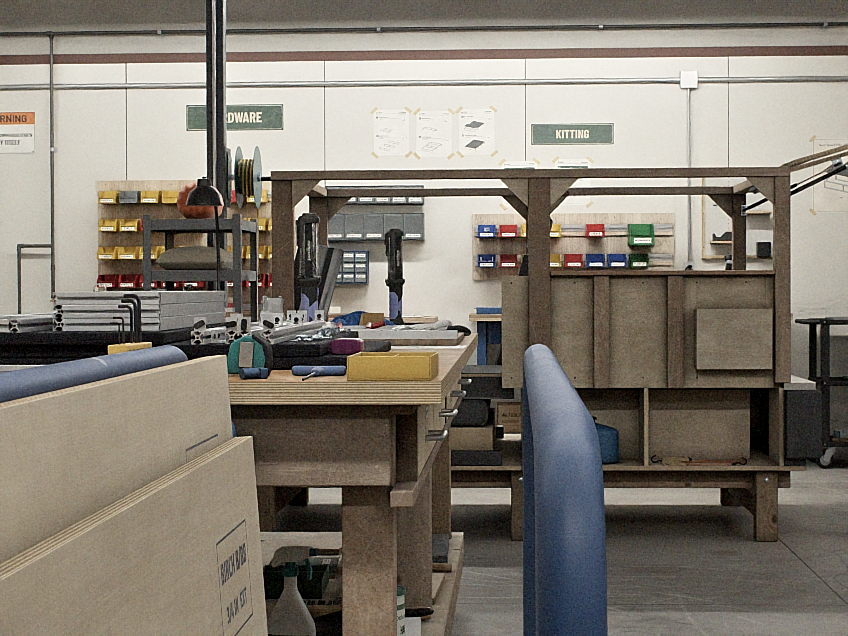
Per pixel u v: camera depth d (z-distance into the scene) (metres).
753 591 6.152
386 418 2.976
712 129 10.771
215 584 1.415
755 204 8.588
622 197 10.806
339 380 2.961
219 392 1.609
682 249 10.793
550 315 7.341
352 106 10.883
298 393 2.933
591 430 0.714
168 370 1.382
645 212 10.801
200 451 1.493
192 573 1.323
